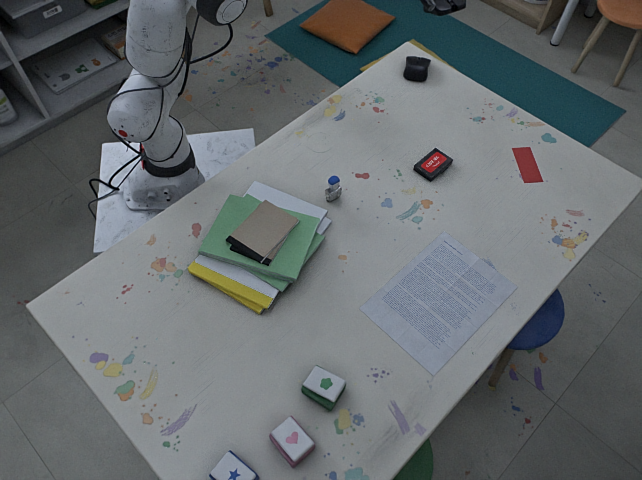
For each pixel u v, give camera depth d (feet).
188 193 4.462
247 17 8.930
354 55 8.405
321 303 3.911
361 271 4.059
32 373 5.631
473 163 4.650
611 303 6.119
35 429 5.327
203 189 4.474
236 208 4.174
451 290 3.973
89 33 8.256
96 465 5.150
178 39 3.491
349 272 4.053
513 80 8.115
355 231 4.257
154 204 4.847
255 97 7.904
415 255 4.139
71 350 3.705
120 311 3.866
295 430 3.265
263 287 3.900
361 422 3.454
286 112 7.741
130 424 3.439
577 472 5.150
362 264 4.092
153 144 4.242
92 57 7.917
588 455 5.234
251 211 4.159
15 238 6.534
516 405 5.484
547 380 5.628
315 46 8.517
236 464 3.159
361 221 4.310
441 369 3.649
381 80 5.218
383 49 8.488
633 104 7.865
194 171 4.782
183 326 3.805
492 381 5.461
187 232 4.239
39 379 5.597
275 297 3.934
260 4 9.125
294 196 4.442
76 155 7.262
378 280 4.018
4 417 5.389
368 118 4.938
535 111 7.761
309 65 8.273
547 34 8.731
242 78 8.124
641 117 7.722
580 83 8.105
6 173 7.081
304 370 3.637
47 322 3.817
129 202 4.859
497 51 8.477
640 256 6.461
